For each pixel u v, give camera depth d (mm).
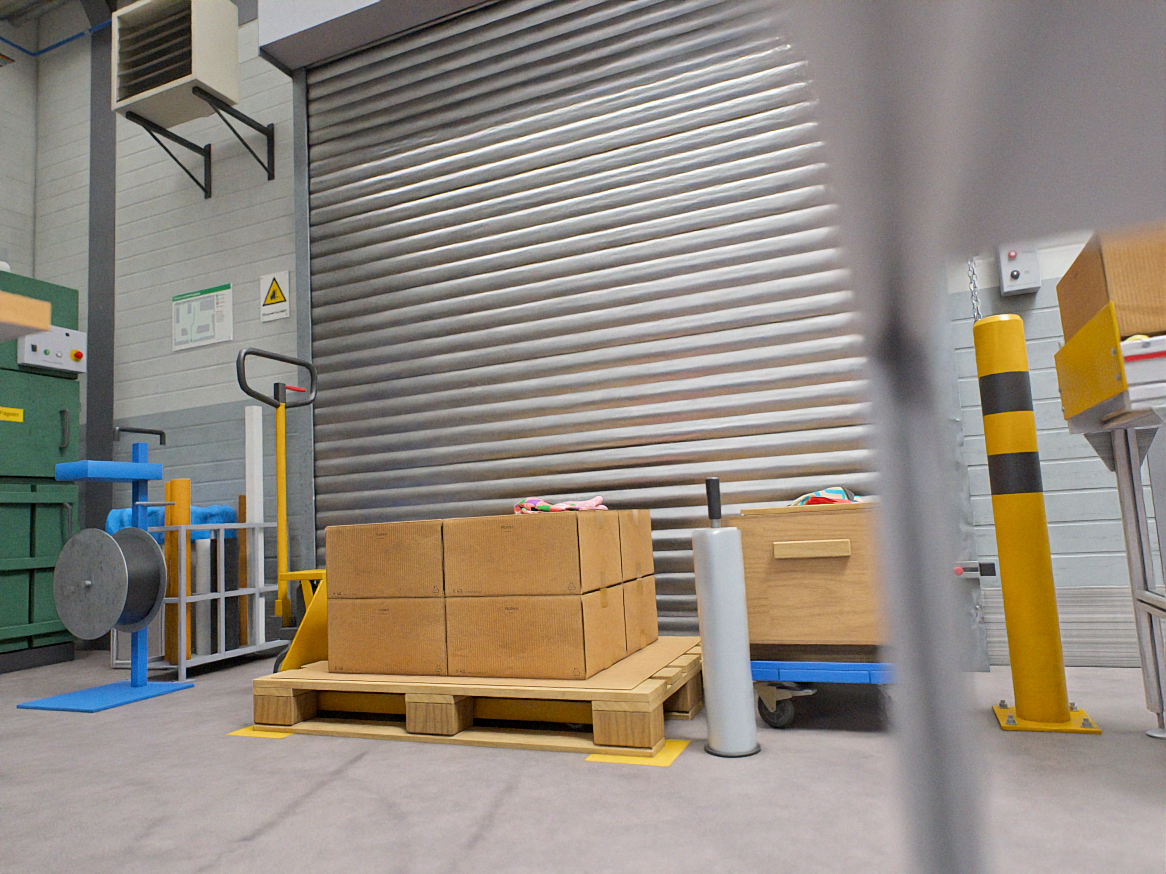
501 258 3202
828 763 1623
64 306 3909
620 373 2956
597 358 2998
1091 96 182
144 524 2973
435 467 3257
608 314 2994
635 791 1521
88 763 1943
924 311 257
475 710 2055
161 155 4212
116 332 4245
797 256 2728
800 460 2670
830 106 122
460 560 2065
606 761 1719
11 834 1481
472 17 3352
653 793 1505
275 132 3893
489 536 2036
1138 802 1328
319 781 1696
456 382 3242
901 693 301
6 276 3662
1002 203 245
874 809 1363
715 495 1802
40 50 4593
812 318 2700
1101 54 165
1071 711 1872
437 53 3414
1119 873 1085
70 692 2932
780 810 1383
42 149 4629
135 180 4280
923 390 306
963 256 296
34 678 3307
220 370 3916
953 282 2614
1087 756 1575
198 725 2282
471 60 3342
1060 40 159
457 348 3254
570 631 1926
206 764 1875
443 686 1950
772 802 1423
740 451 2753
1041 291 2509
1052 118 191
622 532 2242
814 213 2716
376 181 3491
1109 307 1344
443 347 3281
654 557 2848
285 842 1366
